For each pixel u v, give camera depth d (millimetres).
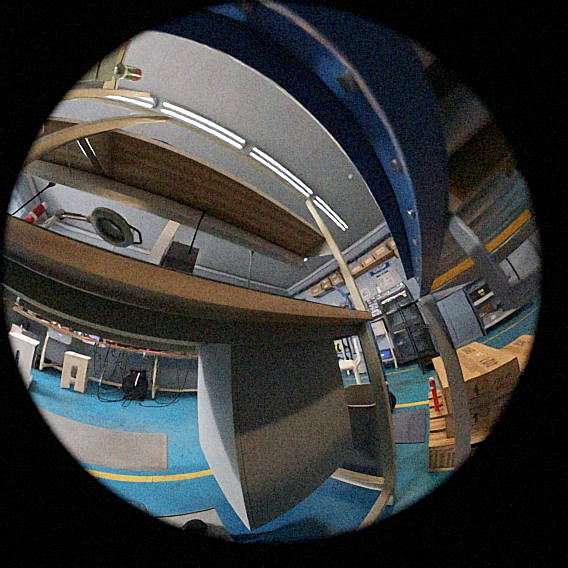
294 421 226
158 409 907
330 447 213
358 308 442
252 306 152
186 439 543
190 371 2084
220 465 158
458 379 106
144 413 725
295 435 204
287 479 124
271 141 1421
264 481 110
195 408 1158
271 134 1344
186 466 292
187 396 1558
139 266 95
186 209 427
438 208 54
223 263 3505
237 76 710
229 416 187
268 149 1509
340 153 1554
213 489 187
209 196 430
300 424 227
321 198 2221
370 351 357
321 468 163
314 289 3710
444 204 51
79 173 173
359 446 269
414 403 531
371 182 119
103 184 237
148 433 462
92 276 67
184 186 379
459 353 330
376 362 329
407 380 948
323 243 683
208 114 1024
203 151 1397
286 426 210
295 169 1776
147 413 746
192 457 376
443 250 140
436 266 121
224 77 695
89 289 81
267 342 200
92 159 164
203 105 920
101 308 88
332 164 1706
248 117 1138
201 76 627
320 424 248
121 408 631
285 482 118
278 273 4202
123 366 1387
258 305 158
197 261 3306
